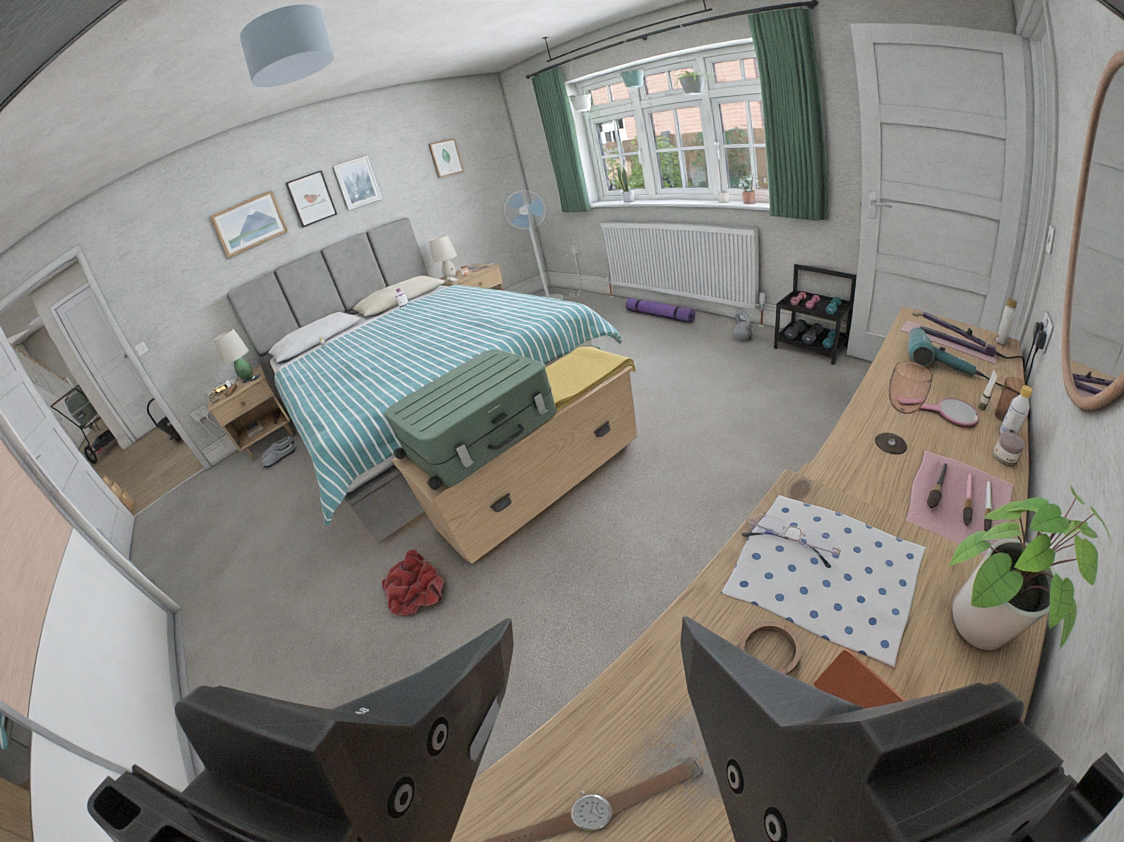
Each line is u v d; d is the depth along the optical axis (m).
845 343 2.420
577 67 2.614
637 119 2.747
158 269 2.146
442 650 1.377
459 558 1.724
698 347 2.773
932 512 0.593
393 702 0.065
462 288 2.926
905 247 1.719
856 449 0.772
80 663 0.790
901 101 1.268
